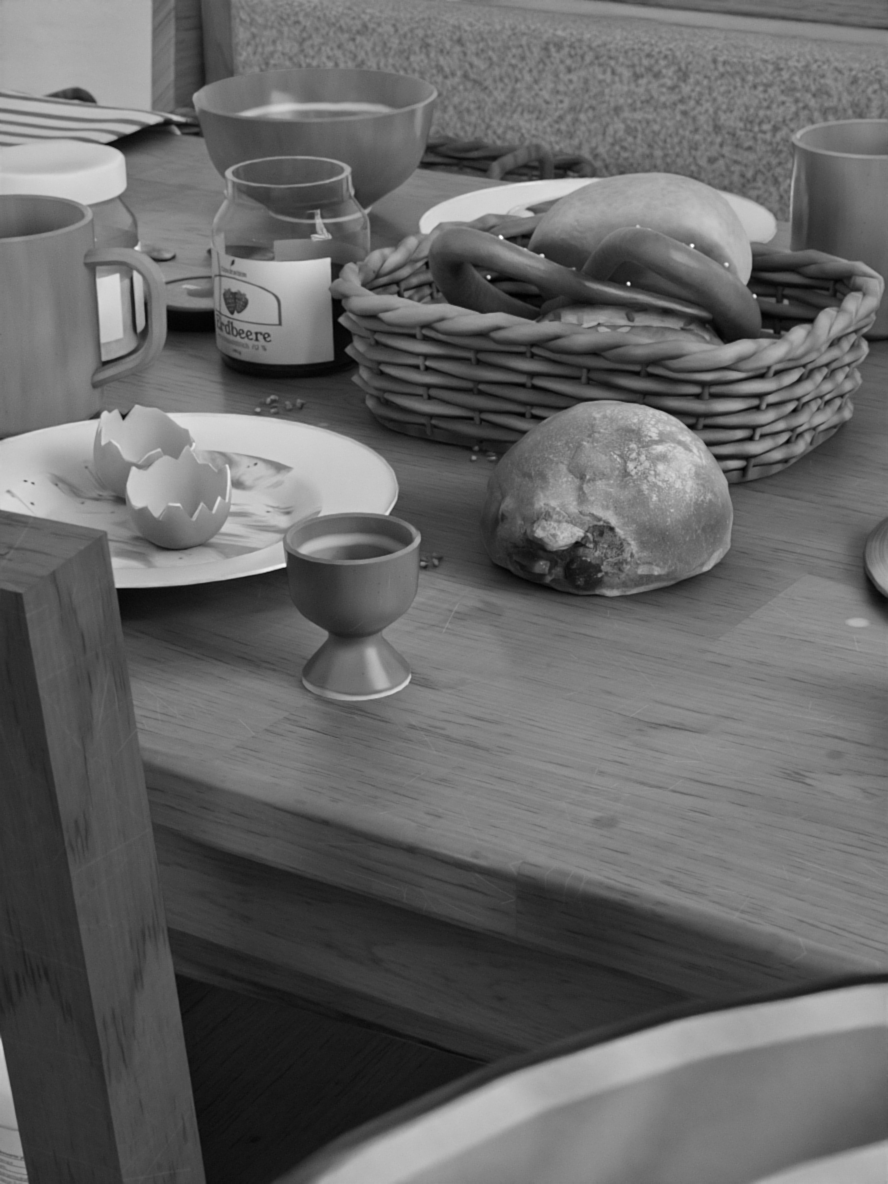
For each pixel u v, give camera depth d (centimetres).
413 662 98.3
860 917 80.5
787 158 196.3
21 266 118.2
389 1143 29.0
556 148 207.1
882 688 95.6
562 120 206.0
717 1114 31.2
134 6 235.6
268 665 98.2
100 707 65.7
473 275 122.6
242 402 126.3
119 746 66.7
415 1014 142.9
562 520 102.6
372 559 92.9
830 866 83.4
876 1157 27.6
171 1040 71.5
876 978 32.4
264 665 98.2
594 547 102.8
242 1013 131.1
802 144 132.1
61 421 121.9
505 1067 30.8
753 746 91.4
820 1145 31.7
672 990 82.2
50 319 119.8
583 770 89.9
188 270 147.5
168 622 102.0
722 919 80.6
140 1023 69.9
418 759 90.8
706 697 95.1
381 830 86.7
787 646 99.1
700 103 198.8
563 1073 30.3
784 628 100.7
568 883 83.1
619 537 102.3
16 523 65.3
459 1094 30.6
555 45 204.0
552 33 204.0
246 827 90.0
